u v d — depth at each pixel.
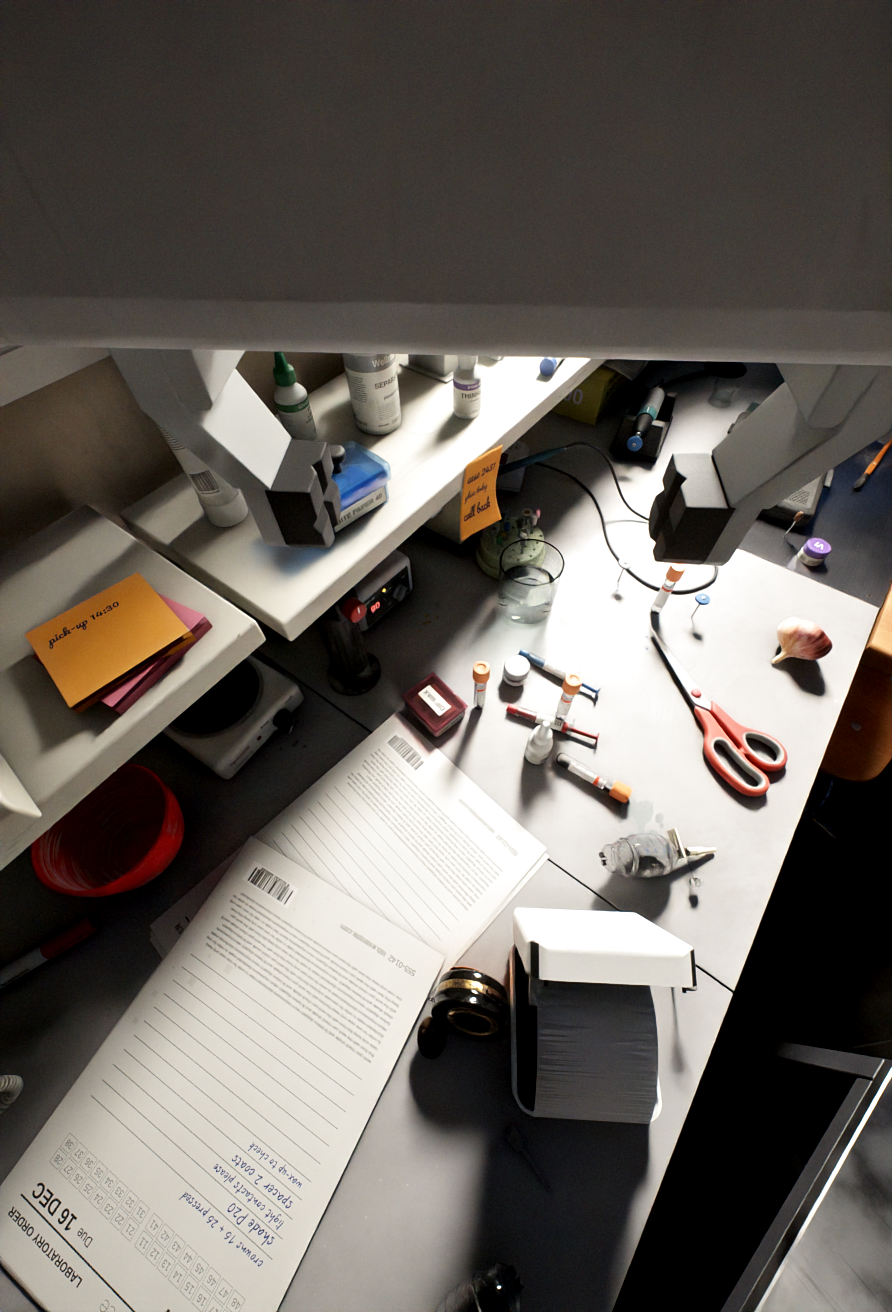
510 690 0.559
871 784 1.339
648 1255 0.888
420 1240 0.334
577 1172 0.350
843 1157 0.417
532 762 0.510
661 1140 0.358
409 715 0.544
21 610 0.336
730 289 0.059
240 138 0.052
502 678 0.567
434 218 0.056
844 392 0.075
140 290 0.064
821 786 1.338
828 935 1.151
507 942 0.426
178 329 0.068
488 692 0.558
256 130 0.051
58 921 0.440
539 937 0.307
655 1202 0.923
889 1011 1.072
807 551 0.641
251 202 0.056
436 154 0.052
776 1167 0.946
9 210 0.058
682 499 0.099
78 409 0.377
